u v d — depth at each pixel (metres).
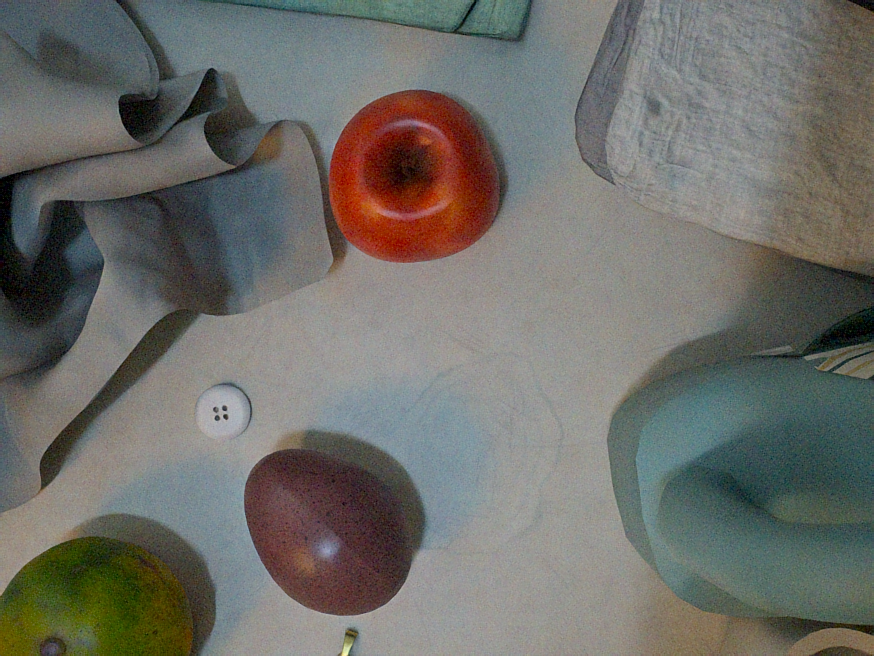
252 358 0.415
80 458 0.414
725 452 0.322
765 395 0.320
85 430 0.414
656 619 0.410
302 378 0.415
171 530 0.413
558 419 0.413
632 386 0.413
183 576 0.412
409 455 0.413
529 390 0.414
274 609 0.411
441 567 0.411
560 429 0.413
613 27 0.398
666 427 0.331
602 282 0.415
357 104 0.419
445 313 0.415
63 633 0.348
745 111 0.371
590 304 0.415
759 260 0.415
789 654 0.335
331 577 0.353
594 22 0.419
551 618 0.410
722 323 0.414
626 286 0.415
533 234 0.416
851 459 0.274
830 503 0.290
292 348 0.415
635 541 0.371
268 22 0.420
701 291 0.415
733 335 0.414
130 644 0.353
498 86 0.419
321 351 0.415
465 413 0.414
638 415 0.357
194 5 0.421
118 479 0.413
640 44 0.373
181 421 0.414
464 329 0.415
